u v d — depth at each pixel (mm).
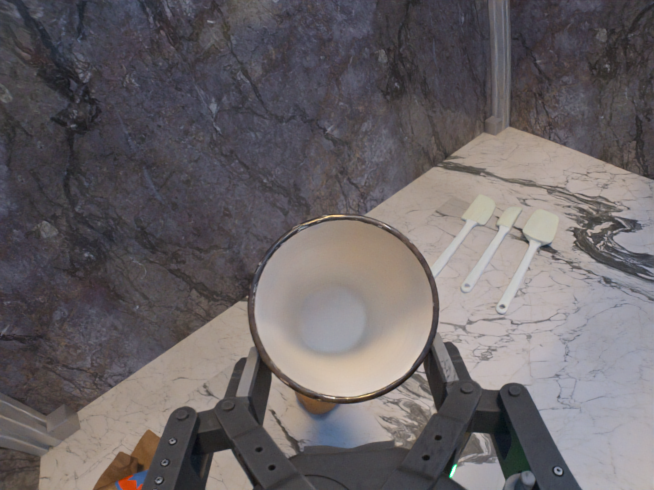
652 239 511
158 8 342
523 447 95
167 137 426
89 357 471
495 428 121
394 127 676
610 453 310
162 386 511
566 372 396
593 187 651
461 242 612
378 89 610
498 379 421
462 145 856
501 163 776
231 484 381
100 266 435
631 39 534
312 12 466
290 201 599
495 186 718
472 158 813
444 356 148
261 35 440
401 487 84
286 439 421
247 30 424
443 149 810
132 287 480
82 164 369
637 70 551
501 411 117
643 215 558
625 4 517
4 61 272
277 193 575
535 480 83
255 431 112
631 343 393
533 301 495
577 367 396
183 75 403
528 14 662
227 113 464
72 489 390
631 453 306
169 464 103
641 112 581
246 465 104
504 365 433
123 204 425
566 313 462
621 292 456
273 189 567
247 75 456
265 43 449
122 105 371
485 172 761
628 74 566
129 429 456
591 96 653
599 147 701
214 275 565
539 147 800
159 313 527
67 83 317
